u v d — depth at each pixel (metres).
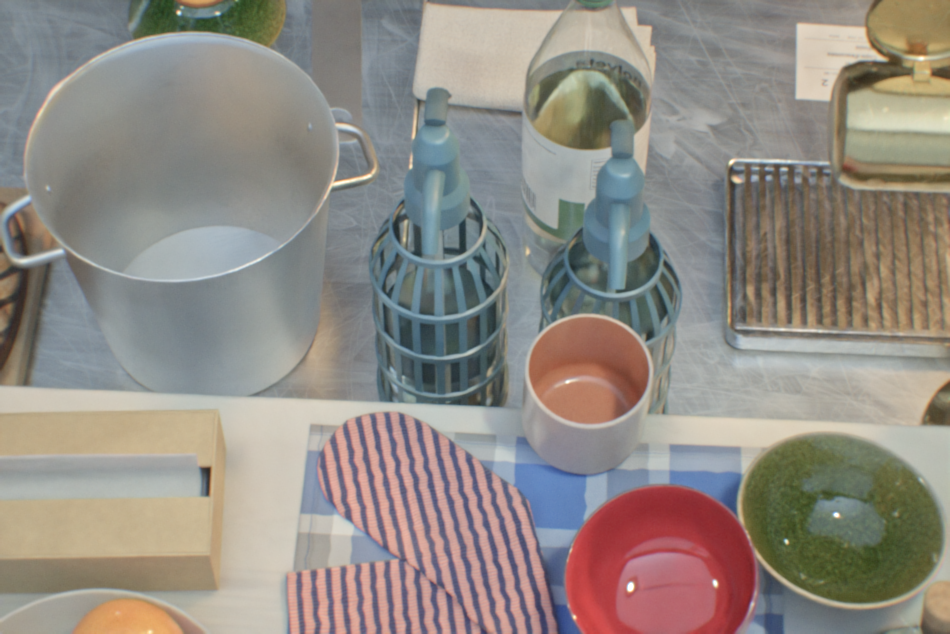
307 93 1.517
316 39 1.789
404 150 1.729
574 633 1.359
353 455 1.424
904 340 1.625
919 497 1.360
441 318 1.448
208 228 1.685
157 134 1.599
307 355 1.625
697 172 1.716
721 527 1.330
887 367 1.617
